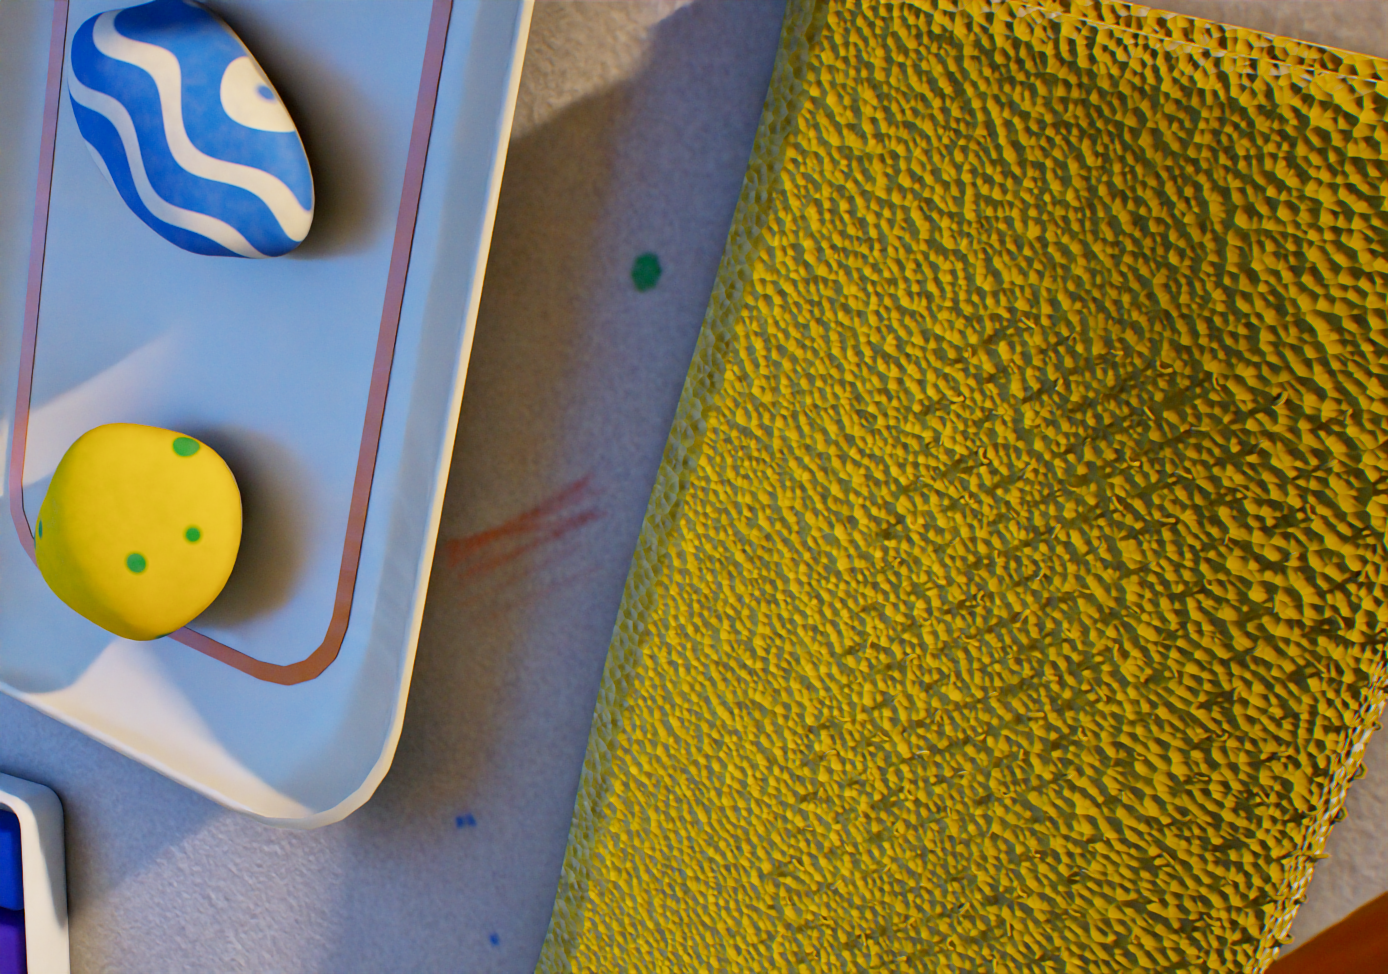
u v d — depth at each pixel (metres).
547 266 0.389
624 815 0.393
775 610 0.363
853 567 0.353
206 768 0.456
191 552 0.433
